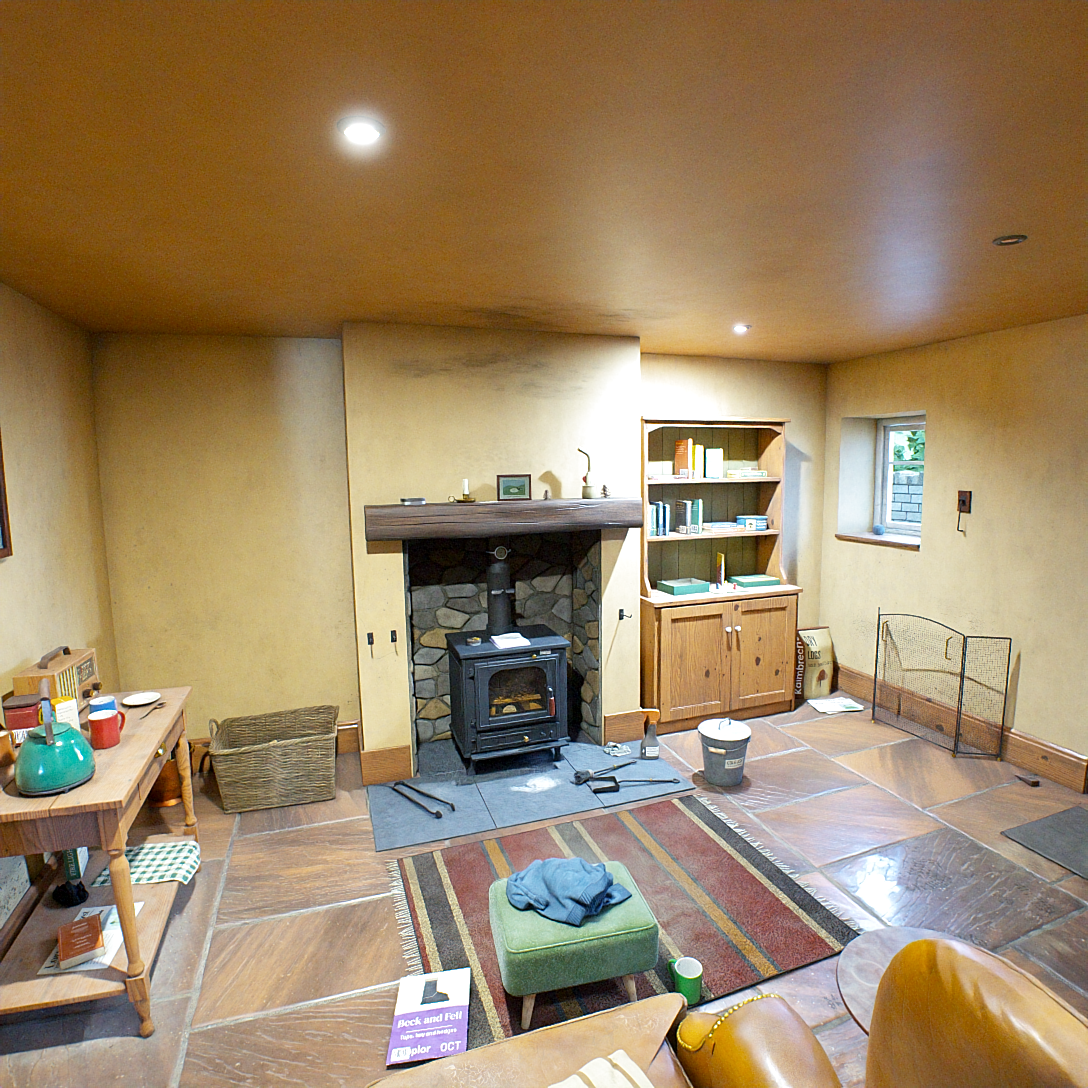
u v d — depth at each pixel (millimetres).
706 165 1384
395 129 1211
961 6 851
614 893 1767
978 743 3295
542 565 3669
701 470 3757
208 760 3198
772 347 3620
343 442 3279
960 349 3305
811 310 2733
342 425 3268
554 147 1300
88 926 1773
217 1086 1491
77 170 1299
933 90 1068
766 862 2399
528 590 3662
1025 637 3053
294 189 1463
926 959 650
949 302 2561
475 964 1916
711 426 3685
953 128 1195
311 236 1774
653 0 864
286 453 3193
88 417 2810
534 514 3083
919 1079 618
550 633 3393
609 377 3281
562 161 1363
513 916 1713
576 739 3570
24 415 2184
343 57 979
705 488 3990
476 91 1090
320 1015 1724
